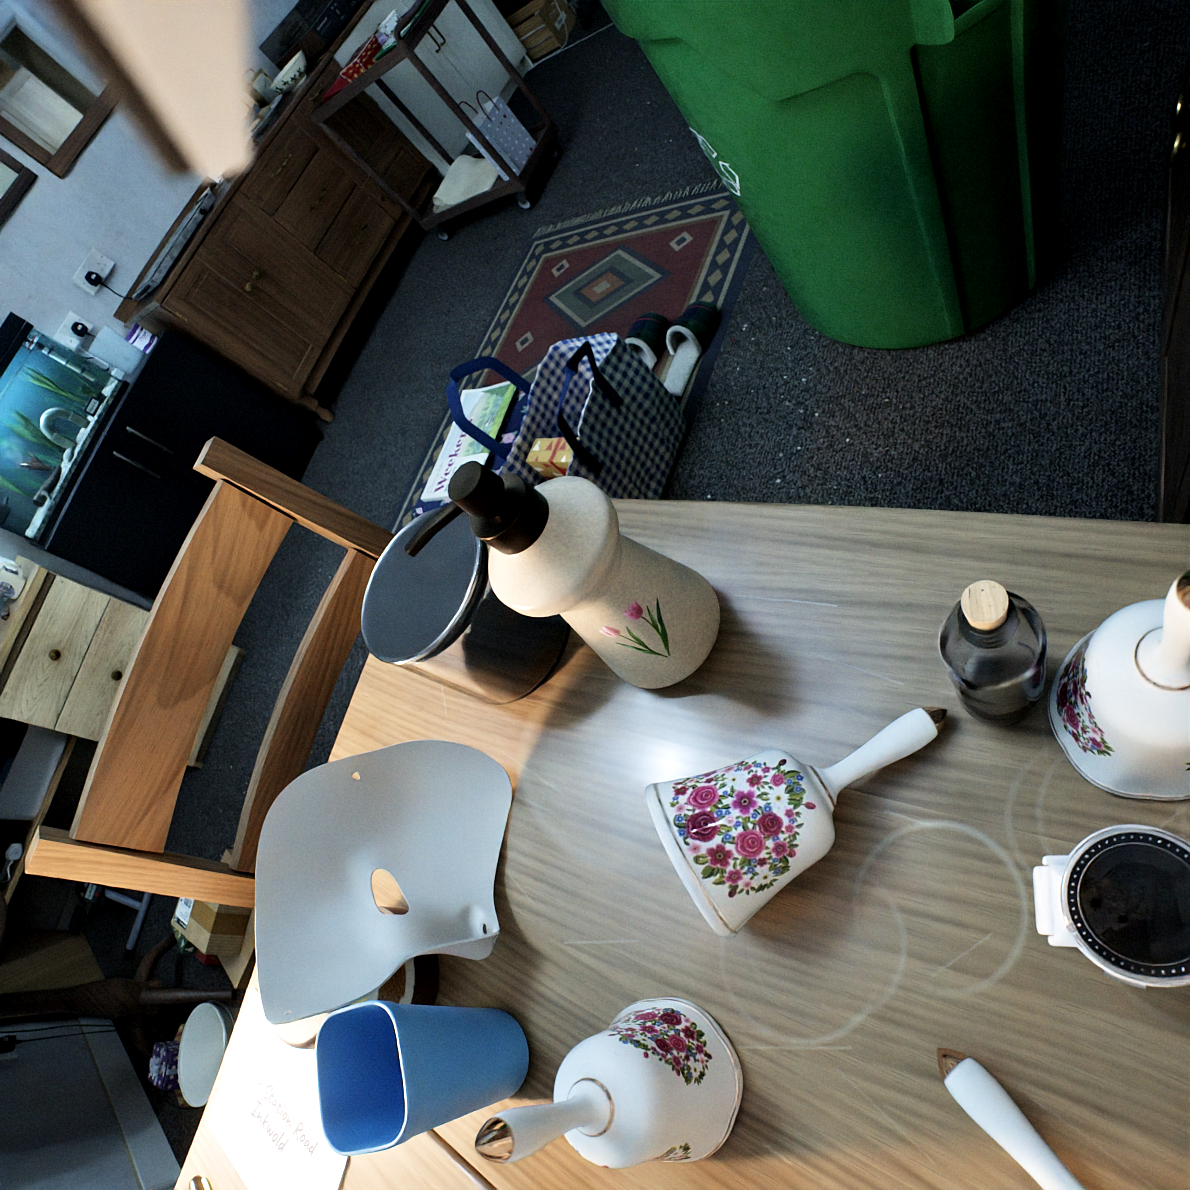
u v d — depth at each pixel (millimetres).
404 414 2239
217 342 2123
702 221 1747
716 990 296
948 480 1091
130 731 501
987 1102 206
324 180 2318
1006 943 239
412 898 360
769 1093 264
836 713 319
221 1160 424
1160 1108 195
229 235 2091
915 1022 246
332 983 308
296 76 2211
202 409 2145
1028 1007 226
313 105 2230
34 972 1899
